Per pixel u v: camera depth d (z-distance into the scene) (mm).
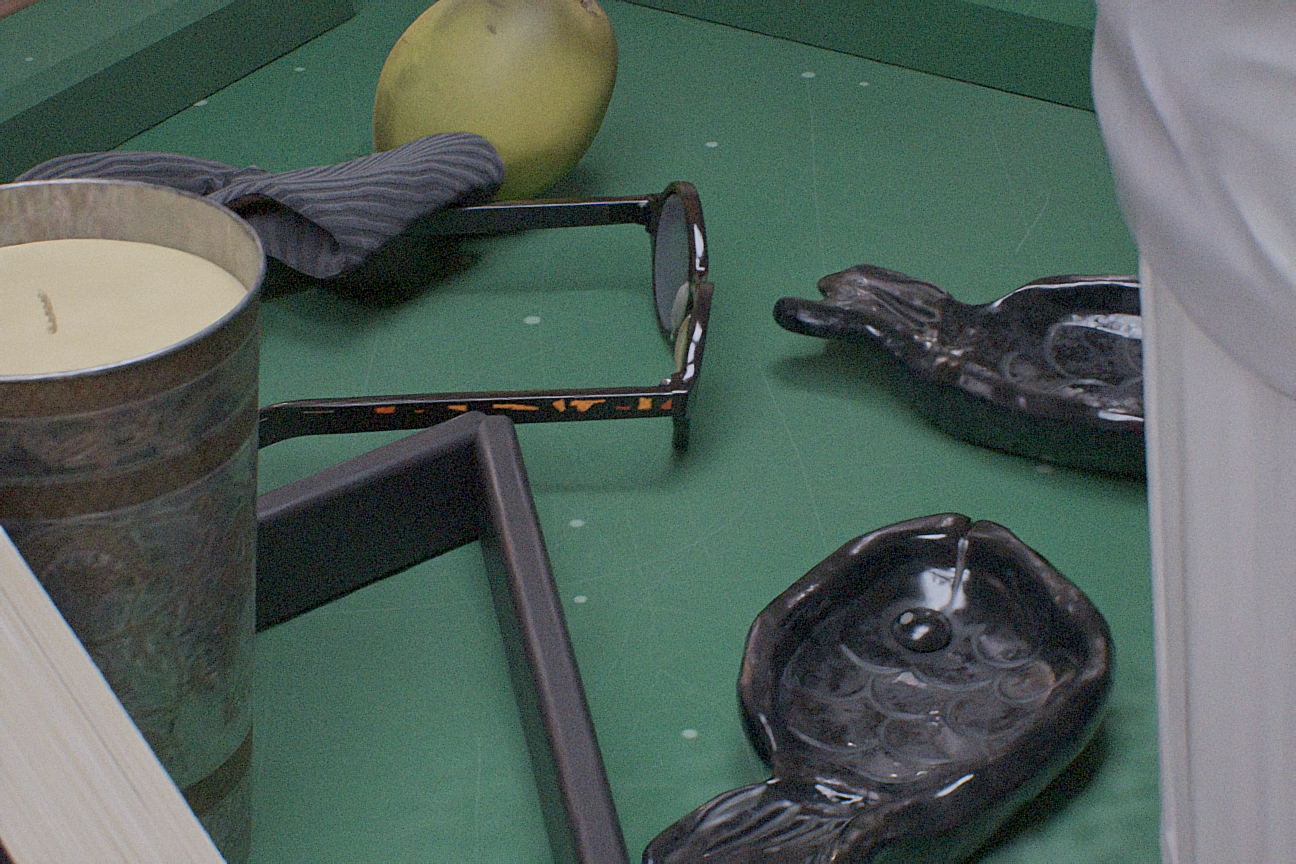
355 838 753
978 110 1108
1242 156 472
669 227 963
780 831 725
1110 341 934
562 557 859
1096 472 895
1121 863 742
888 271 959
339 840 752
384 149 1016
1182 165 491
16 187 714
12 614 600
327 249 951
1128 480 891
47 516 657
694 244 932
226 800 723
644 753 781
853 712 777
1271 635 521
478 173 972
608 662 816
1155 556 573
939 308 939
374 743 786
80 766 574
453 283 999
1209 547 533
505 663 816
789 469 898
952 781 728
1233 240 481
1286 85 458
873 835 709
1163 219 501
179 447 662
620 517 877
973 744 765
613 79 1014
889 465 900
